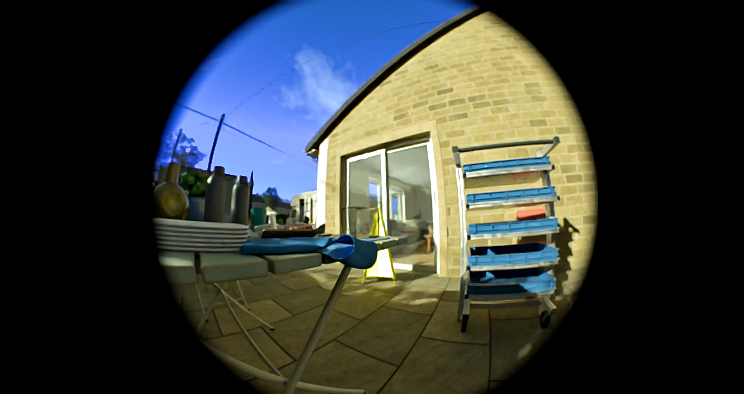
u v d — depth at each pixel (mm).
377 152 2980
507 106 1723
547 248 730
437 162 2261
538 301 703
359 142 3065
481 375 426
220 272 108
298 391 394
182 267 77
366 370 593
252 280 1718
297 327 941
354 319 1133
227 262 121
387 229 2750
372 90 3059
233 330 693
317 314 1172
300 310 1203
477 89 1964
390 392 439
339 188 3217
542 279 739
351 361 660
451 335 825
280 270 164
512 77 1631
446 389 406
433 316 1112
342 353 725
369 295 1620
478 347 641
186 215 356
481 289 816
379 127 2865
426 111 2407
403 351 738
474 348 643
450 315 1082
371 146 2923
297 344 750
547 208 780
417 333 910
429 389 429
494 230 828
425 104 2424
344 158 3387
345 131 3315
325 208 3388
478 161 1959
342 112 3316
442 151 2239
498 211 1777
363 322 1091
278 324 929
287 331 868
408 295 1579
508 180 961
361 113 3136
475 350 623
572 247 1137
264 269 148
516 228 760
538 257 656
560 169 1312
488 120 1888
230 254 155
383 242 361
